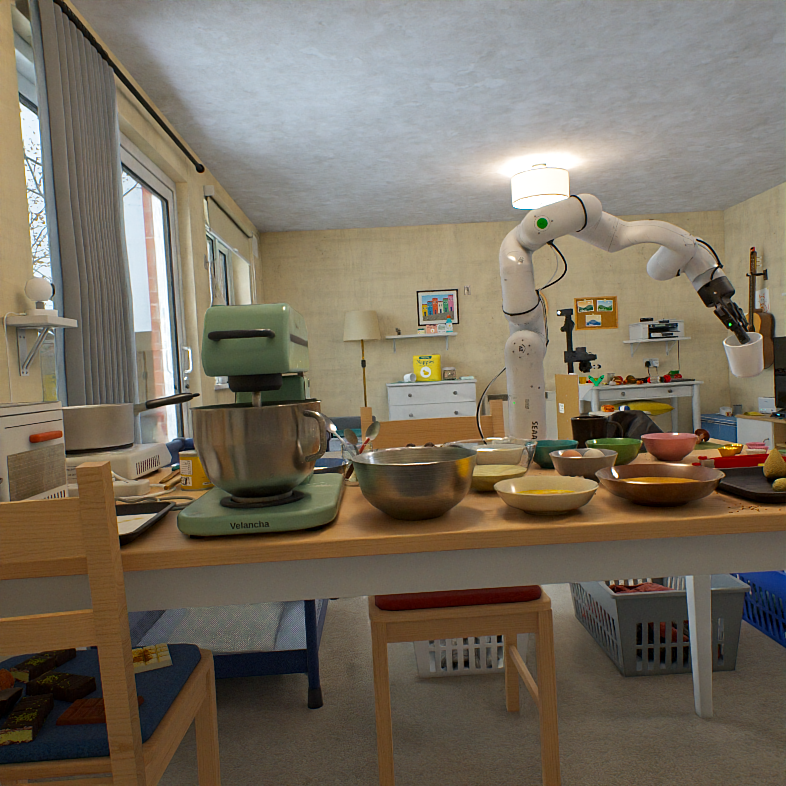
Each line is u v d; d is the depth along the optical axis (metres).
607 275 6.315
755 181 5.332
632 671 2.045
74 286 2.067
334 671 2.187
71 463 1.476
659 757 1.634
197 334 3.771
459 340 6.288
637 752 1.658
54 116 2.031
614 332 6.337
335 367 6.257
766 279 5.699
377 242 6.228
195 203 3.891
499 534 0.932
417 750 1.713
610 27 2.725
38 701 1.039
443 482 0.967
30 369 1.921
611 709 1.864
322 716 1.907
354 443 1.323
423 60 2.916
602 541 0.993
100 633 0.875
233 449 0.958
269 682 2.135
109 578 0.864
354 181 4.692
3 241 1.820
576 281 6.307
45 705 1.027
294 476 1.002
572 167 4.646
